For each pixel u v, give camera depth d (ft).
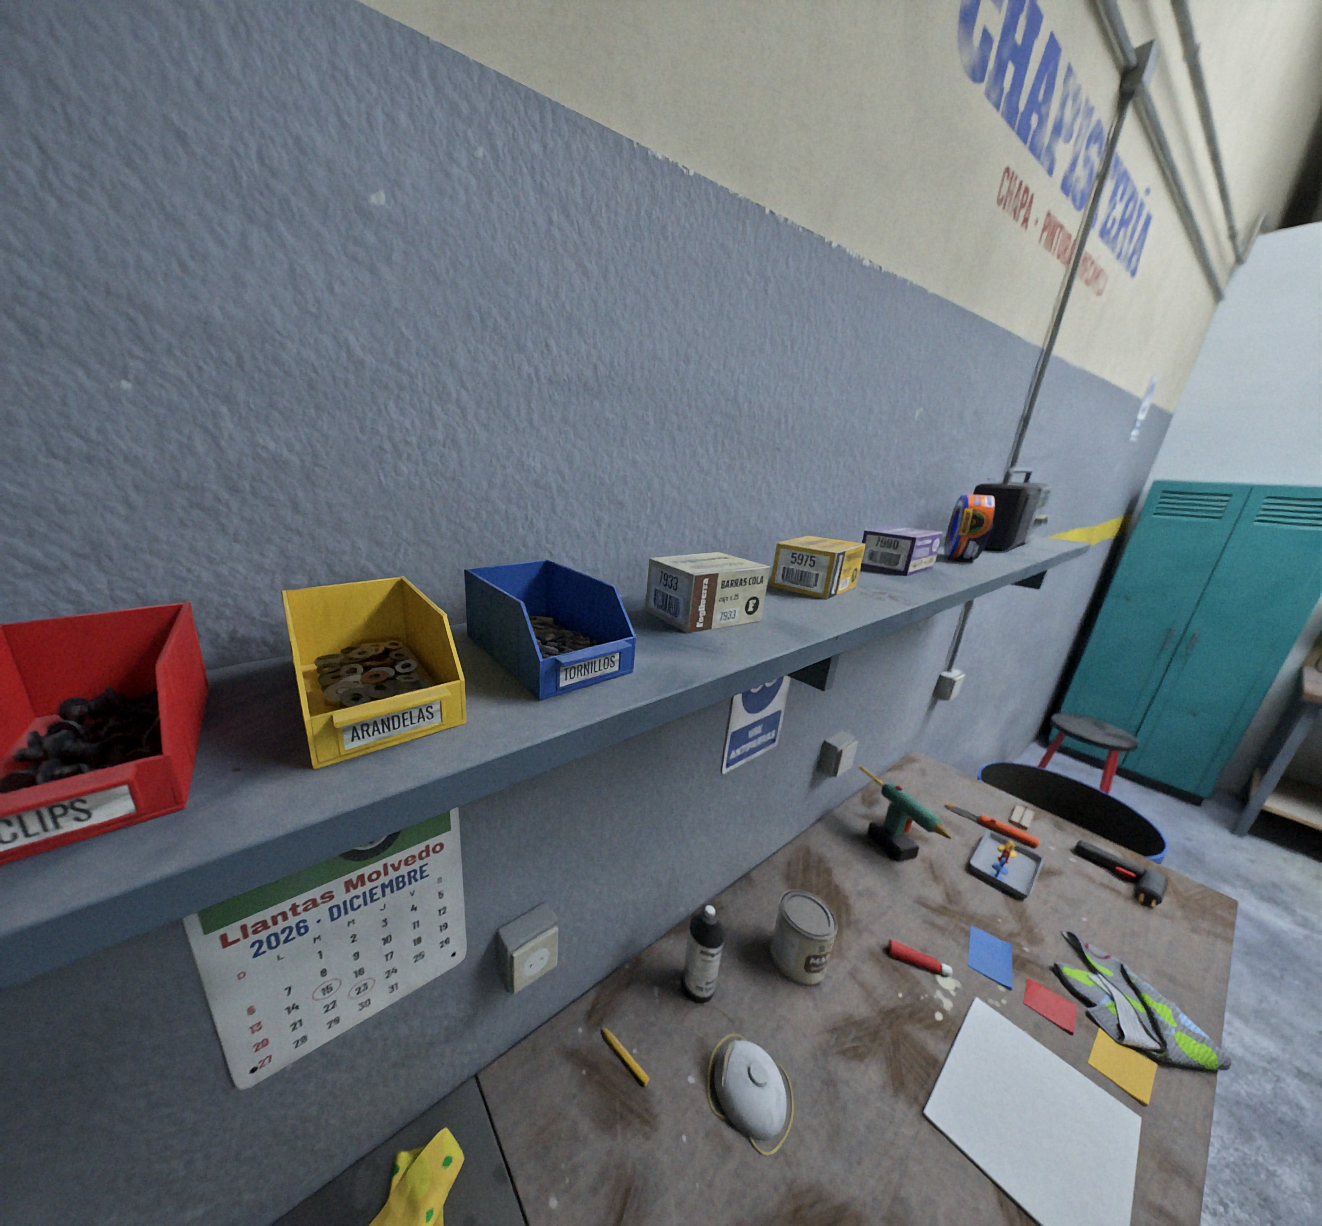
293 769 0.964
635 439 2.056
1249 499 8.142
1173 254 6.191
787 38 1.927
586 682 1.333
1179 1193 2.262
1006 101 2.950
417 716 1.060
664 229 1.851
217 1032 1.728
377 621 1.478
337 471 1.446
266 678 1.338
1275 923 6.850
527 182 1.523
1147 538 9.154
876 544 2.851
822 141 2.189
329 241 1.283
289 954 1.794
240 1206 2.001
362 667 1.307
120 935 0.710
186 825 0.816
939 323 3.258
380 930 2.002
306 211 1.240
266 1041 1.842
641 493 2.161
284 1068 1.934
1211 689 8.775
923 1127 2.464
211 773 0.946
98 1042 1.512
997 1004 3.034
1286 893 7.342
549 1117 2.464
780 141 2.052
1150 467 9.779
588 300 1.754
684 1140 2.394
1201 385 9.214
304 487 1.409
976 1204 2.212
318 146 1.218
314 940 1.838
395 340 1.437
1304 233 8.115
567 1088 2.579
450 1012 2.401
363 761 0.995
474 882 2.245
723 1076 2.562
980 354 3.758
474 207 1.457
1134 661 9.528
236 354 1.240
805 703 3.721
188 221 1.125
